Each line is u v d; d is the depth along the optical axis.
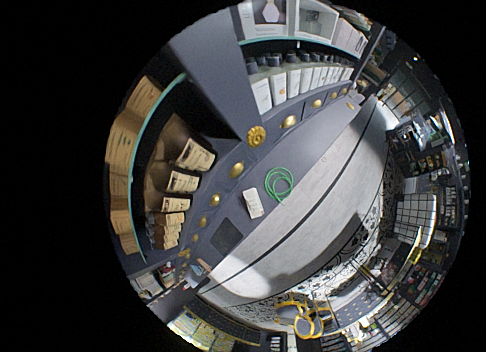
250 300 0.941
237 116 0.163
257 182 0.473
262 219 0.454
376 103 1.634
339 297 0.933
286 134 0.473
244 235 0.442
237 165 0.339
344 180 1.262
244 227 0.448
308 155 0.489
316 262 1.121
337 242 1.159
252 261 1.117
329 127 0.514
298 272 1.097
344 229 1.182
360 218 1.197
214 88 0.066
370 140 1.364
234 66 0.052
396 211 1.072
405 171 1.155
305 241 1.169
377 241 1.126
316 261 1.123
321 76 0.216
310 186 1.250
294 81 0.191
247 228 0.447
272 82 0.160
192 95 0.110
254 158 0.417
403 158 1.019
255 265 1.108
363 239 1.149
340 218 1.202
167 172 0.097
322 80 0.246
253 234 1.175
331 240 1.165
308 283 1.056
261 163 0.484
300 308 0.575
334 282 1.037
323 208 1.220
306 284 1.052
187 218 0.224
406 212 0.770
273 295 1.000
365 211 1.208
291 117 0.363
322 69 0.174
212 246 0.424
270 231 1.184
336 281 1.039
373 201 1.225
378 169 1.293
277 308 0.647
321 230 1.186
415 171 0.861
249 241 1.161
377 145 1.358
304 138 0.501
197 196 0.236
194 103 0.143
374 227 1.168
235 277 1.047
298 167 0.482
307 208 1.220
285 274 1.091
